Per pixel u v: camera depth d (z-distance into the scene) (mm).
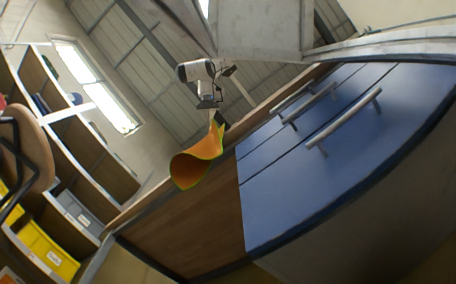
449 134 179
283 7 573
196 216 811
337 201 213
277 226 245
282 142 434
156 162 2880
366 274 291
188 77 819
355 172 221
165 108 3755
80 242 933
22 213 611
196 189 759
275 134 496
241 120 690
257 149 498
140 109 3448
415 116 197
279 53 598
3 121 259
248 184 389
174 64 3209
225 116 3870
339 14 3119
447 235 298
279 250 234
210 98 870
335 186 229
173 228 840
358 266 271
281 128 500
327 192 231
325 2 3043
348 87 409
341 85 444
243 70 3528
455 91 161
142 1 115
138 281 1331
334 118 356
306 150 343
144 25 3086
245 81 3632
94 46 3137
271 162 398
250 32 606
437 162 195
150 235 861
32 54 1155
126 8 2783
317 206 225
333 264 258
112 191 1676
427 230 261
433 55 148
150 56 3380
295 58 604
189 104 3740
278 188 313
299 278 267
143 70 3497
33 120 335
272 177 351
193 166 624
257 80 3627
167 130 3927
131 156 2439
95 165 1548
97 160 1530
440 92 177
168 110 3783
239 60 3488
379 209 217
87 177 1143
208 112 867
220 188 758
